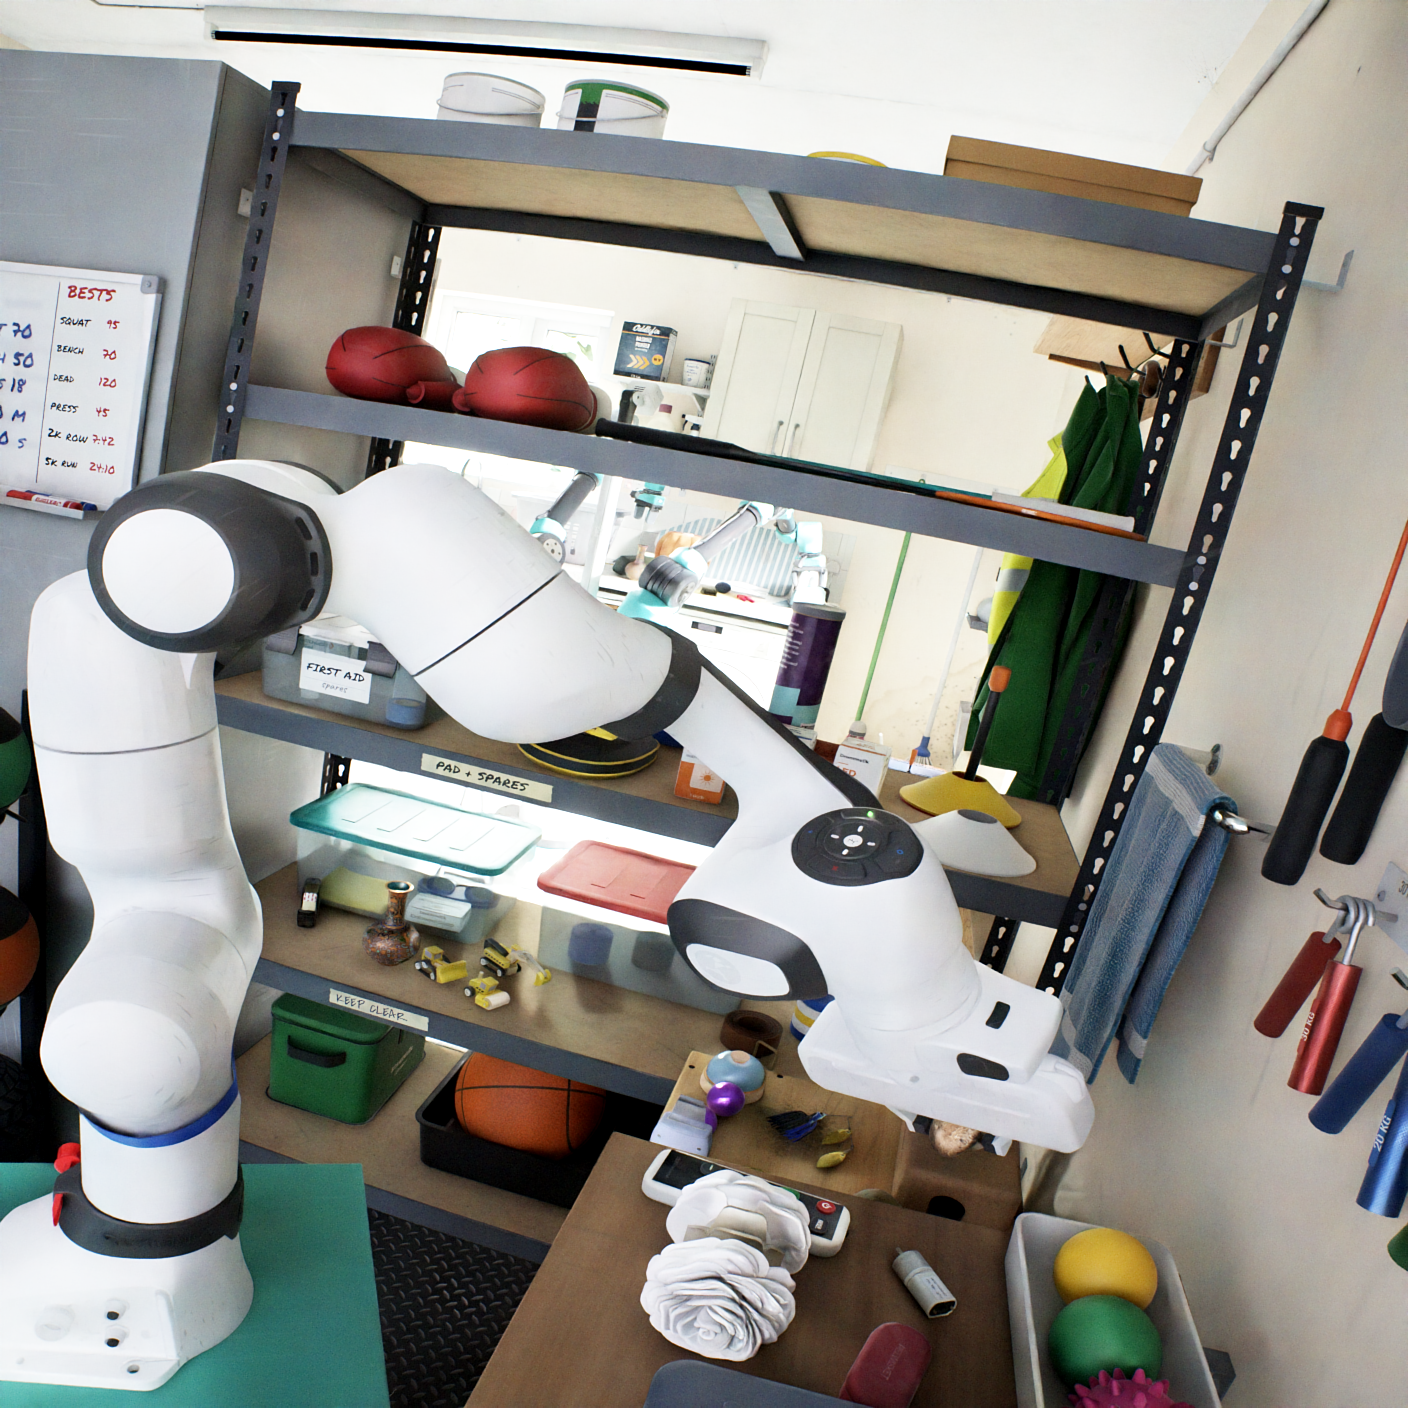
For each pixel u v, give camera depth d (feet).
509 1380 1.686
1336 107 3.836
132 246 3.991
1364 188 3.323
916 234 4.318
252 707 4.620
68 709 1.886
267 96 4.044
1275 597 3.364
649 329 12.860
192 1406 2.248
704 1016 5.221
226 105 3.843
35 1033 4.907
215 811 2.120
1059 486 6.742
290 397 4.247
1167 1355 1.924
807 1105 4.052
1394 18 3.411
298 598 1.763
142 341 4.029
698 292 13.143
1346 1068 1.850
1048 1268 2.176
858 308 12.776
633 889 5.389
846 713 13.998
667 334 12.818
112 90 3.855
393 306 5.558
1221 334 4.882
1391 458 2.674
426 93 10.070
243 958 2.291
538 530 10.348
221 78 3.766
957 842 4.230
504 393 4.242
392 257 5.384
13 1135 4.455
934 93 7.948
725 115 9.427
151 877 2.180
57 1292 2.238
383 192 4.930
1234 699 3.529
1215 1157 2.575
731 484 3.948
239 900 2.337
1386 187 3.121
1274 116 4.809
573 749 4.410
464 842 5.570
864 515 3.870
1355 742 2.501
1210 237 3.383
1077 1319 1.817
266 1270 2.708
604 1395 1.690
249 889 2.380
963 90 7.767
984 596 13.268
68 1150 2.451
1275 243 3.335
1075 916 4.039
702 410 13.441
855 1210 2.311
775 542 13.488
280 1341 2.485
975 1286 2.110
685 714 2.239
